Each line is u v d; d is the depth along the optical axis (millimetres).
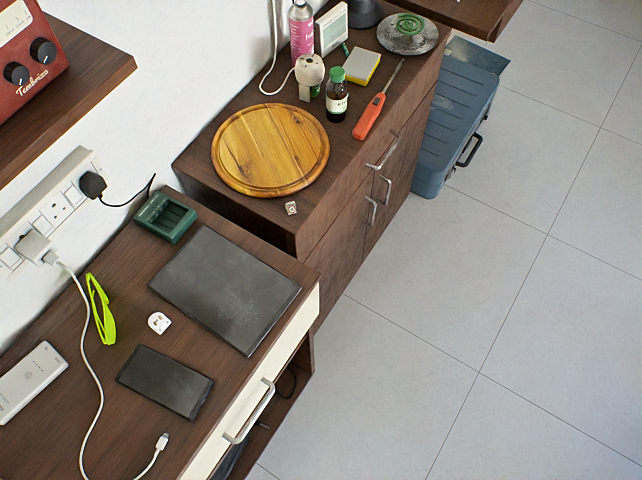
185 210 1069
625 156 2121
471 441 1601
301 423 1631
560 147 2145
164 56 951
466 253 1913
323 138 1134
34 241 820
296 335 1093
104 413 891
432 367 1712
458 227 1967
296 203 1069
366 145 1162
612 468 1562
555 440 1601
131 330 962
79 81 630
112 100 894
